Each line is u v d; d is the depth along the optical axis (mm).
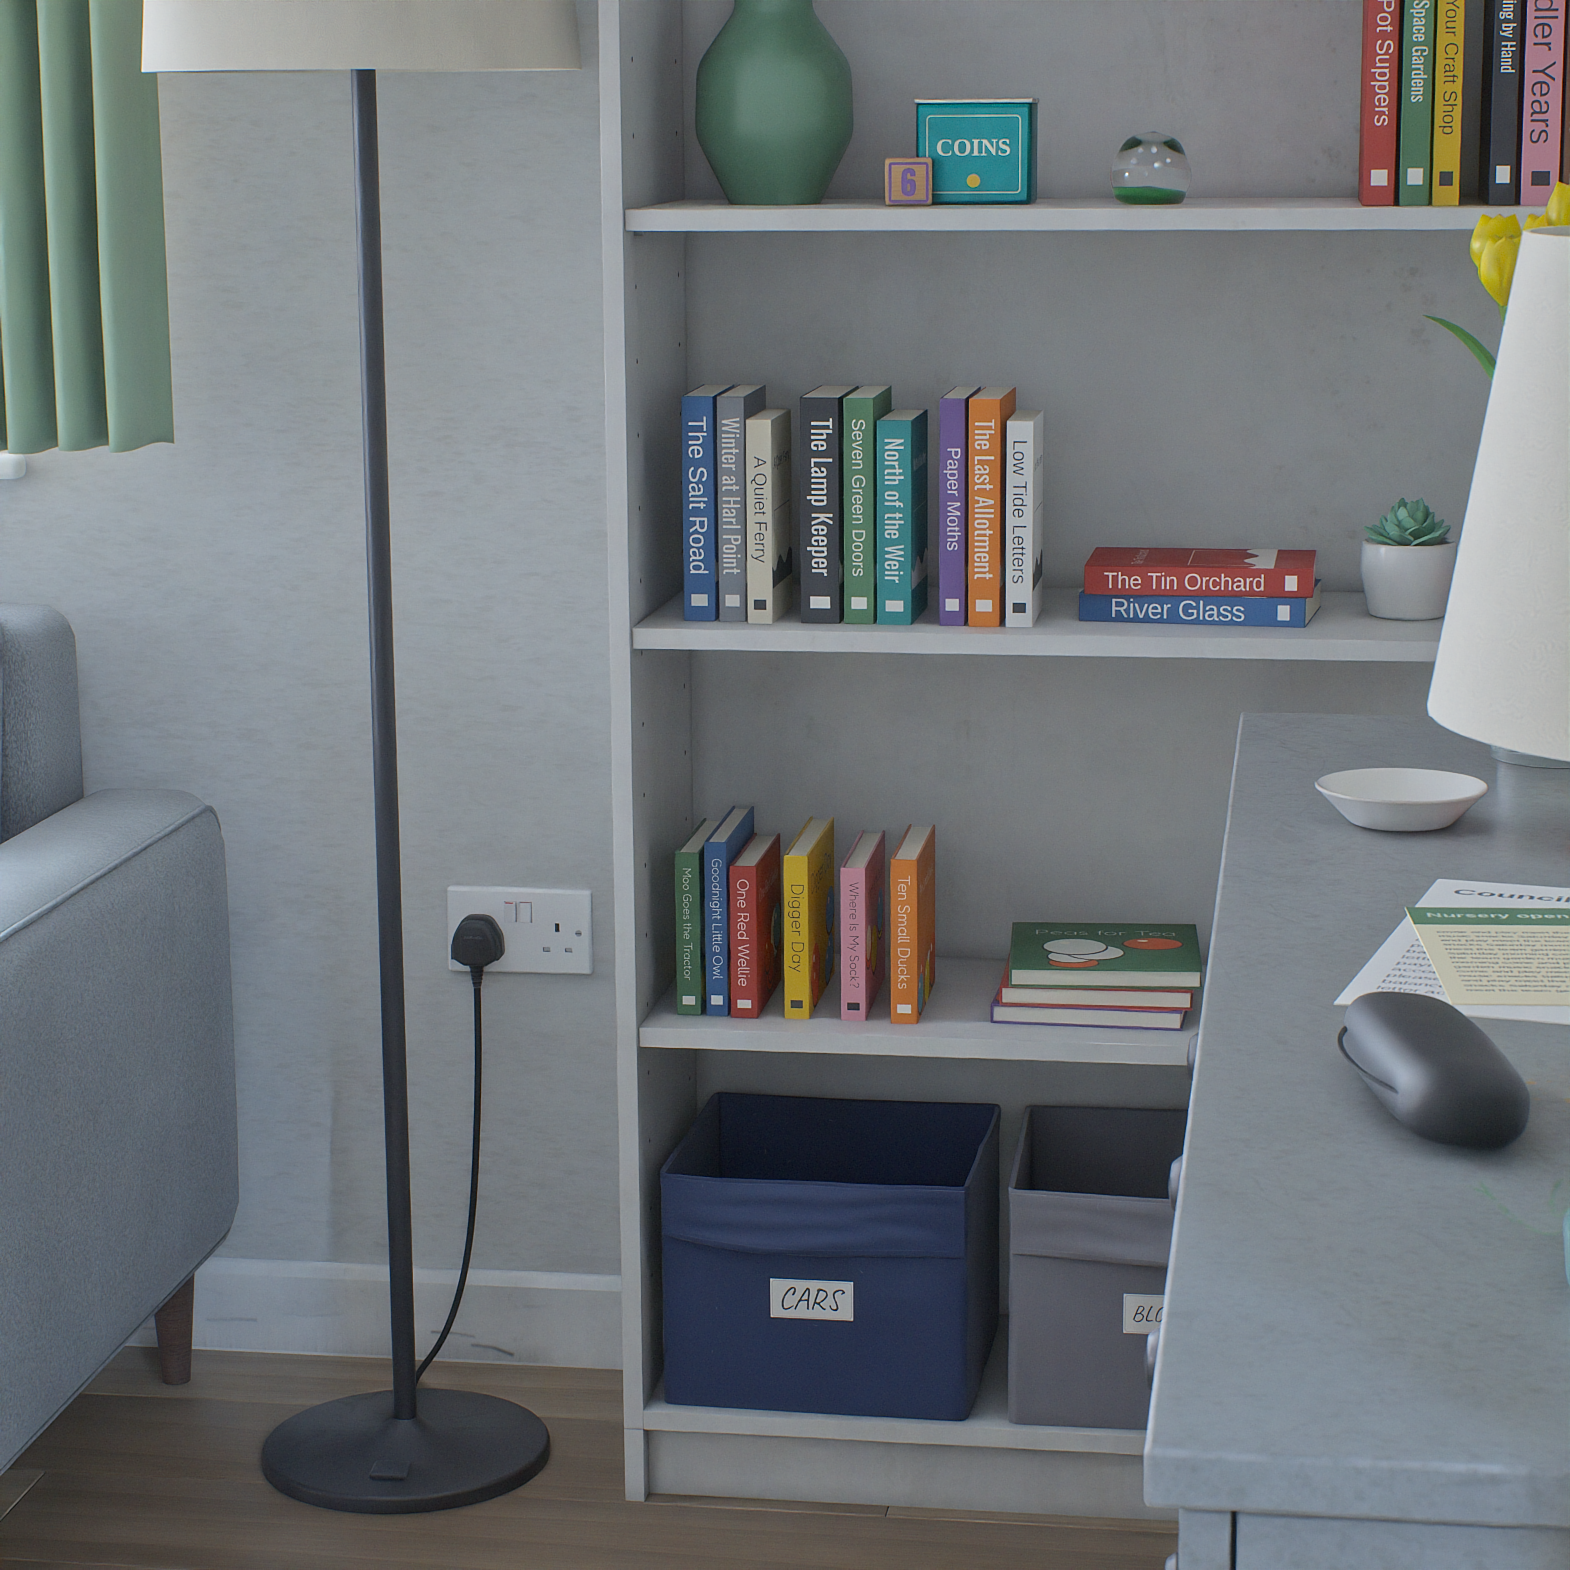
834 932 3208
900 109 3123
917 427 2971
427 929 3391
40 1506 3113
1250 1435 1183
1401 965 1813
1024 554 2938
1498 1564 1171
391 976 3119
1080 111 3099
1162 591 2957
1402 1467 1159
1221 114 3081
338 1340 3477
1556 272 1219
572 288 3244
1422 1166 1477
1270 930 1896
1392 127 2828
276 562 3340
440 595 3322
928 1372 3061
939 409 3171
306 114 3249
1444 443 3108
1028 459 2921
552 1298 3433
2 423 3249
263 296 3290
